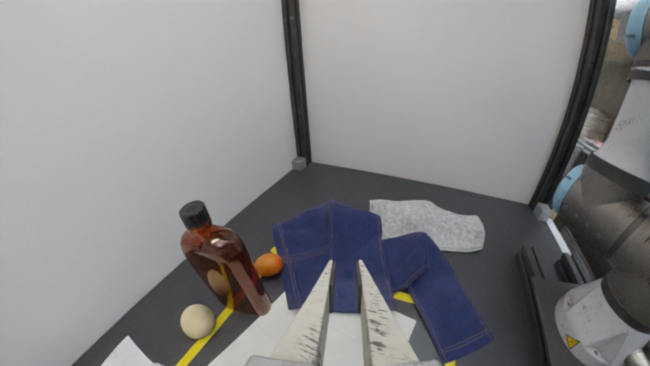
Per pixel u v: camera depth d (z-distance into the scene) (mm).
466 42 354
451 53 387
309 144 720
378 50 469
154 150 295
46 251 141
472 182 516
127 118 238
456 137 484
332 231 416
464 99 426
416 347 222
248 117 489
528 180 418
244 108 470
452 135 487
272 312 291
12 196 102
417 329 245
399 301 291
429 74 440
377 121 575
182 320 234
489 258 327
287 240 424
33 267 123
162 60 262
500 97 374
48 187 145
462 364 183
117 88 211
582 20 176
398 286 306
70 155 169
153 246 314
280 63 542
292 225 464
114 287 239
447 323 236
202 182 405
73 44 133
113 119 218
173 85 296
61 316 148
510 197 468
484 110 411
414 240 354
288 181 652
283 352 55
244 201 538
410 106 507
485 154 460
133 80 230
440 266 333
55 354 124
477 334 211
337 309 277
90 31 146
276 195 587
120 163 243
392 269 337
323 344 76
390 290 286
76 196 183
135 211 277
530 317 200
